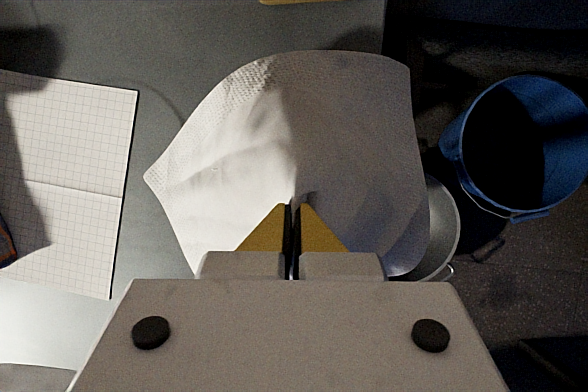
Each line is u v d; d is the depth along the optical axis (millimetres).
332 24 205
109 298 224
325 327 63
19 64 217
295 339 60
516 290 998
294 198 131
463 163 740
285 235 113
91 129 217
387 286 72
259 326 63
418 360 57
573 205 974
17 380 666
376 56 204
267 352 58
